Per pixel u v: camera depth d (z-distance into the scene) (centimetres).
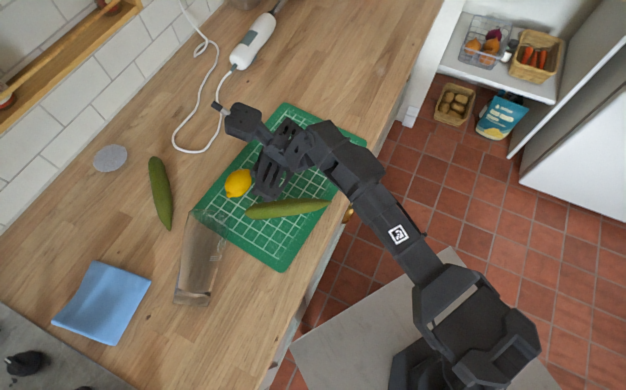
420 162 178.9
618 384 131.3
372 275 151.6
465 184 172.6
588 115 127.4
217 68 86.2
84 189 70.2
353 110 79.5
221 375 54.3
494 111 169.6
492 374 33.2
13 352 55.6
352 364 72.0
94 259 63.3
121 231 65.9
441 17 131.4
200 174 71.7
